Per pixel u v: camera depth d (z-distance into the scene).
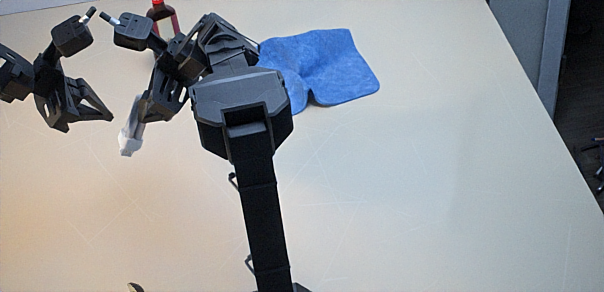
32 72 1.240
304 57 1.638
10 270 1.375
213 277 1.334
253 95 0.948
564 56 2.422
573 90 2.769
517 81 1.596
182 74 1.301
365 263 1.330
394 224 1.380
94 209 1.453
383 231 1.372
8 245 1.412
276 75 0.974
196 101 0.960
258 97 0.937
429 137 1.511
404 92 1.598
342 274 1.319
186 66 1.260
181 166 1.508
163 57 1.283
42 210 1.461
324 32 1.663
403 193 1.425
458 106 1.561
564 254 1.313
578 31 2.918
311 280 1.316
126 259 1.372
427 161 1.471
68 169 1.525
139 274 1.349
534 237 1.340
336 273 1.321
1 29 1.836
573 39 2.948
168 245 1.386
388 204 1.411
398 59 1.666
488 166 1.452
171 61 1.286
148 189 1.476
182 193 1.463
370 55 1.681
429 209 1.396
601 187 2.445
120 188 1.483
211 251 1.371
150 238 1.399
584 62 2.860
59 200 1.474
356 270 1.322
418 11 1.768
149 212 1.439
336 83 1.624
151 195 1.466
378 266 1.325
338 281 1.311
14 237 1.423
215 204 1.440
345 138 1.526
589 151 2.578
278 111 0.916
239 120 0.935
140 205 1.451
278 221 0.992
